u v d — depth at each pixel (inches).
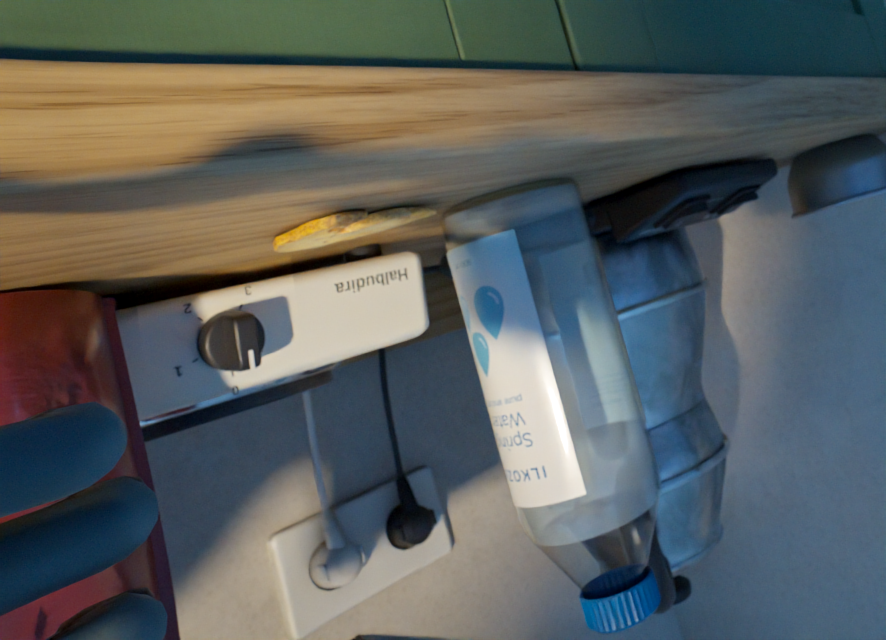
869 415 31.39
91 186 6.81
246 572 23.89
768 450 33.94
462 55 11.75
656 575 18.67
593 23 14.43
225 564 23.53
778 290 33.10
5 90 6.52
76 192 6.78
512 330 13.73
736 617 35.47
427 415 30.29
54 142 6.64
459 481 30.52
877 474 31.40
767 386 33.73
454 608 28.77
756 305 33.71
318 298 14.71
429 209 13.01
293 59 9.57
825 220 31.74
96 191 6.91
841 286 31.59
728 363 34.68
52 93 6.73
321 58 9.88
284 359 14.12
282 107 8.35
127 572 10.35
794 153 25.91
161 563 11.09
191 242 10.47
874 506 31.57
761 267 33.45
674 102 14.18
